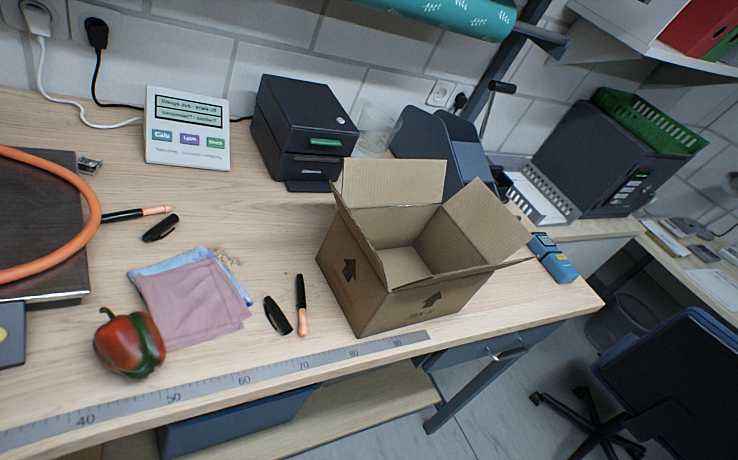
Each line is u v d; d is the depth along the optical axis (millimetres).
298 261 897
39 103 929
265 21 1043
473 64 1419
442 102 1471
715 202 2468
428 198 961
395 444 1697
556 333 2561
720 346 1392
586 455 2027
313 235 970
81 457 1076
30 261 634
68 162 784
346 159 810
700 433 1498
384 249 1025
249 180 1016
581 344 2580
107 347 581
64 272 640
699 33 1308
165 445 1135
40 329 623
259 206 967
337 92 1274
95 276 706
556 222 1689
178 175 938
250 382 681
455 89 1453
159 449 1207
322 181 1106
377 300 755
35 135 864
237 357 702
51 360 601
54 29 887
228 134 1014
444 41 1304
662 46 1318
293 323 786
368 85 1302
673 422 1529
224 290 763
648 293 2738
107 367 595
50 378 586
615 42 1361
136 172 897
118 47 948
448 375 2032
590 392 2326
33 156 744
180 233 831
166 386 631
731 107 2418
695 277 1978
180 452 1203
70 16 881
